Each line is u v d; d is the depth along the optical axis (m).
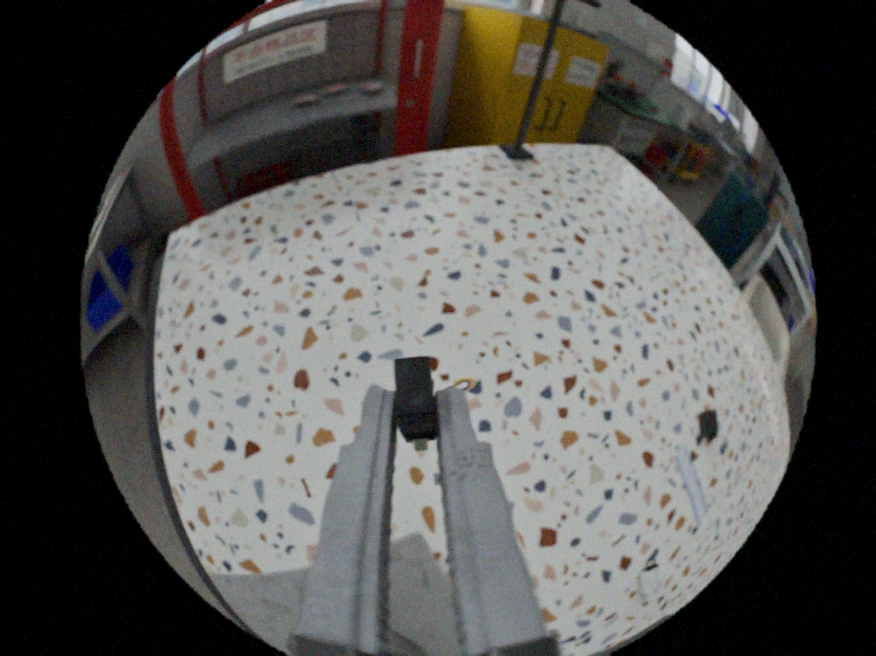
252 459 0.269
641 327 0.423
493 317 0.397
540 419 0.335
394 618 0.193
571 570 0.245
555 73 1.038
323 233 0.437
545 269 0.452
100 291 0.789
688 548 0.244
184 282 0.363
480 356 0.367
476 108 1.278
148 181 0.857
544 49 0.397
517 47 0.872
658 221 0.595
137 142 0.573
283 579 0.195
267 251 0.409
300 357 0.337
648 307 0.447
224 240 0.412
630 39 1.211
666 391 0.371
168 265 0.374
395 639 0.165
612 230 0.535
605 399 0.356
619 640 0.158
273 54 0.486
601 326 0.413
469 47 1.080
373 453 0.080
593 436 0.330
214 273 0.378
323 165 1.495
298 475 0.271
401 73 0.739
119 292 0.668
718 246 1.545
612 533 0.268
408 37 0.627
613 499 0.291
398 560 0.230
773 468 0.293
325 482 0.273
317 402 0.314
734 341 0.447
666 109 2.051
